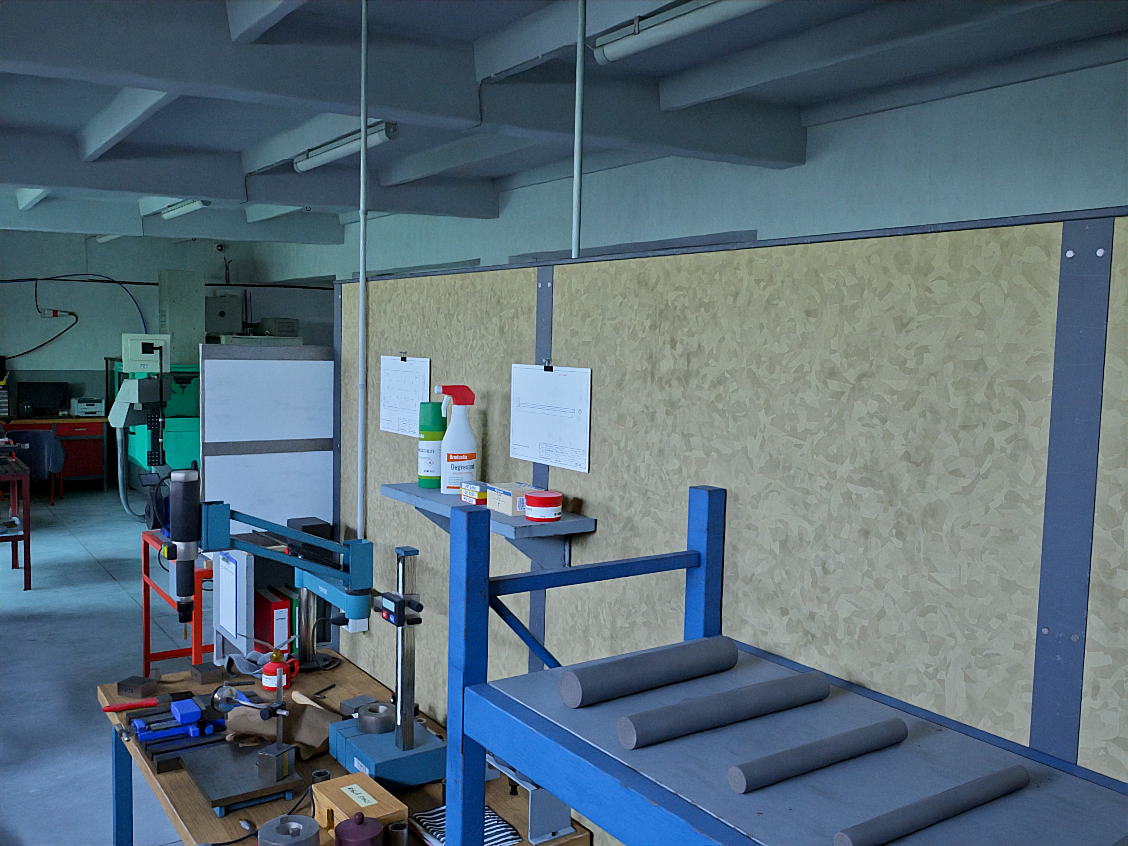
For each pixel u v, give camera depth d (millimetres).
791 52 3867
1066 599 1193
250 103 5017
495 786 2191
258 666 2871
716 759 1171
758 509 1610
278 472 3023
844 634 1472
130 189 6104
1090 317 1161
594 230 6618
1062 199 4014
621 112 4407
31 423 10670
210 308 11104
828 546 1493
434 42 3856
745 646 1618
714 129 4733
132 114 4716
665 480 1798
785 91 4770
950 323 1314
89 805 3821
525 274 2167
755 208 5409
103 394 11636
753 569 1622
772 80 3978
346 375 3005
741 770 1078
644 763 1155
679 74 4388
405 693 2153
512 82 4076
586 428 1985
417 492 2241
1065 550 1192
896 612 1396
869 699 1384
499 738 1321
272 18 3164
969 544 1299
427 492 2244
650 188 6132
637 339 1854
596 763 1154
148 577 5034
